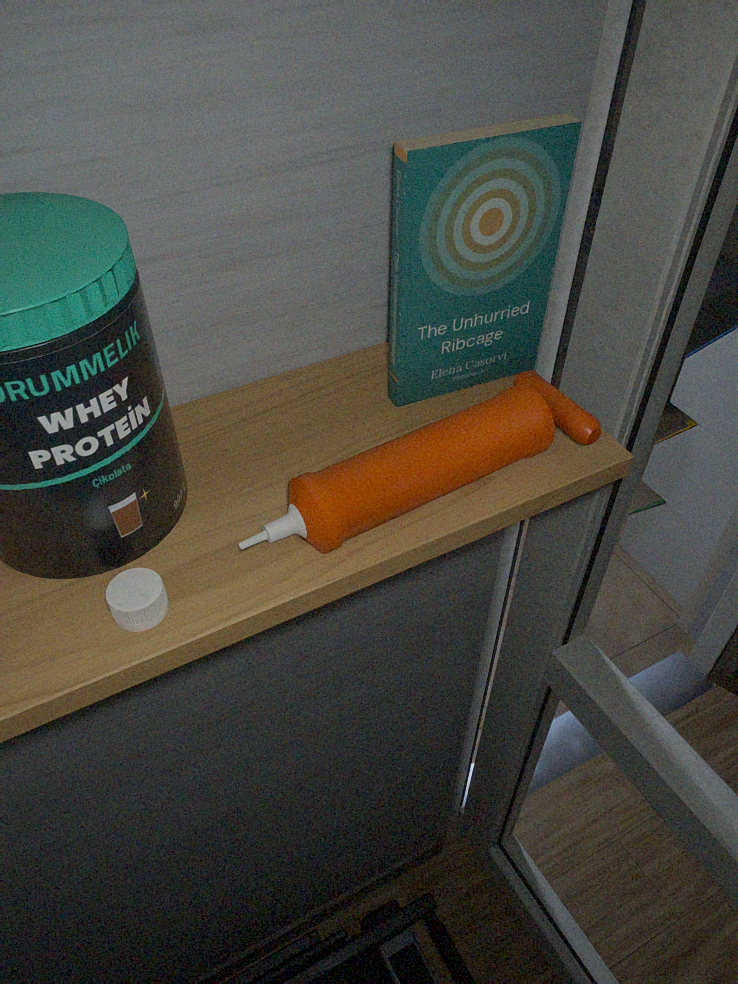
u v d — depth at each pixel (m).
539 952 1.583
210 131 0.482
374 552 0.493
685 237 0.647
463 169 0.484
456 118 0.561
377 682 1.071
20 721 0.417
